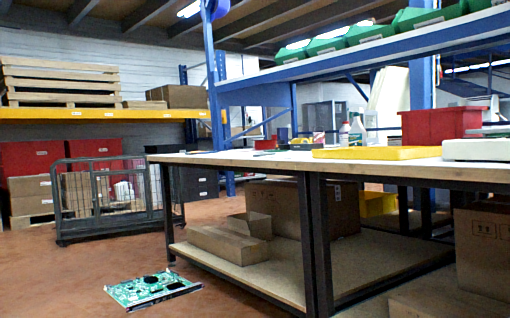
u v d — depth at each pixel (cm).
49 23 468.2
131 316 169.1
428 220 226.2
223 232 213.3
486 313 113.8
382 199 285.9
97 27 499.4
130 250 268.8
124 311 174.3
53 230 343.4
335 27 558.7
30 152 394.7
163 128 545.8
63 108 368.4
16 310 184.3
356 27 163.7
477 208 146.8
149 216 309.5
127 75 514.2
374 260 186.7
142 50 525.3
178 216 318.8
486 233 141.7
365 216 277.2
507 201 158.6
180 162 194.4
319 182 127.4
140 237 303.1
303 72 182.8
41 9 461.6
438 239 224.2
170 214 228.8
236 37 617.2
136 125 523.0
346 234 228.8
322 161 118.7
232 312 167.9
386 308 137.1
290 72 189.3
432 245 207.5
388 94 301.7
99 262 245.8
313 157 133.8
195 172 460.9
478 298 144.5
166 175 226.4
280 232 234.5
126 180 472.1
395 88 303.7
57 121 458.1
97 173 292.5
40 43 455.1
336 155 125.1
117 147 444.9
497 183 86.1
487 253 142.4
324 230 129.4
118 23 512.5
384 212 288.7
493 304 140.4
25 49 446.9
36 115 355.6
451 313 113.2
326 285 130.6
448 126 168.1
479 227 143.1
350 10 459.4
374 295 157.0
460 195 196.1
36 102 369.1
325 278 130.2
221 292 189.5
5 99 362.9
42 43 456.3
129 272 224.4
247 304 175.0
